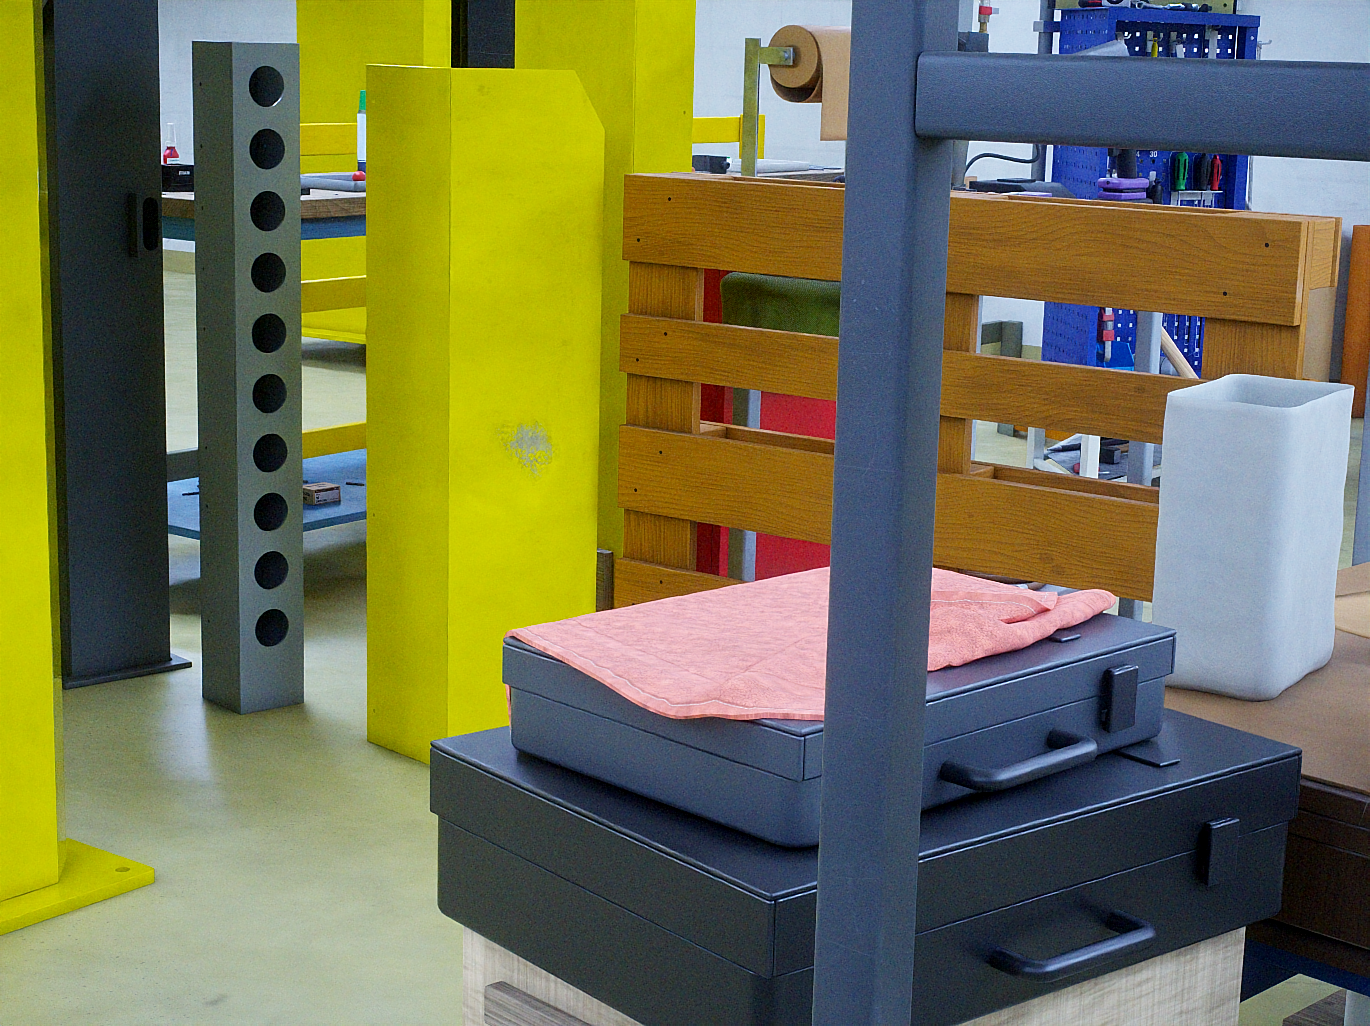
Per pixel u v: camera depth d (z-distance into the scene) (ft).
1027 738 5.425
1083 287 11.177
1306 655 7.100
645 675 5.196
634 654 5.368
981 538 11.725
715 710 4.954
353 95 27.555
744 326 12.503
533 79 12.470
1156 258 10.925
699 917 4.904
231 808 12.154
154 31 14.011
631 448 13.021
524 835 5.395
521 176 12.521
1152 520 11.134
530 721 5.506
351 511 16.851
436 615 12.744
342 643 15.491
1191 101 3.251
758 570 15.163
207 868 11.277
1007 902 5.185
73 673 14.366
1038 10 28.462
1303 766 6.262
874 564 3.687
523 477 12.879
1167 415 6.881
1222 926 5.719
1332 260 10.851
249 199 13.270
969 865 5.082
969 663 5.420
